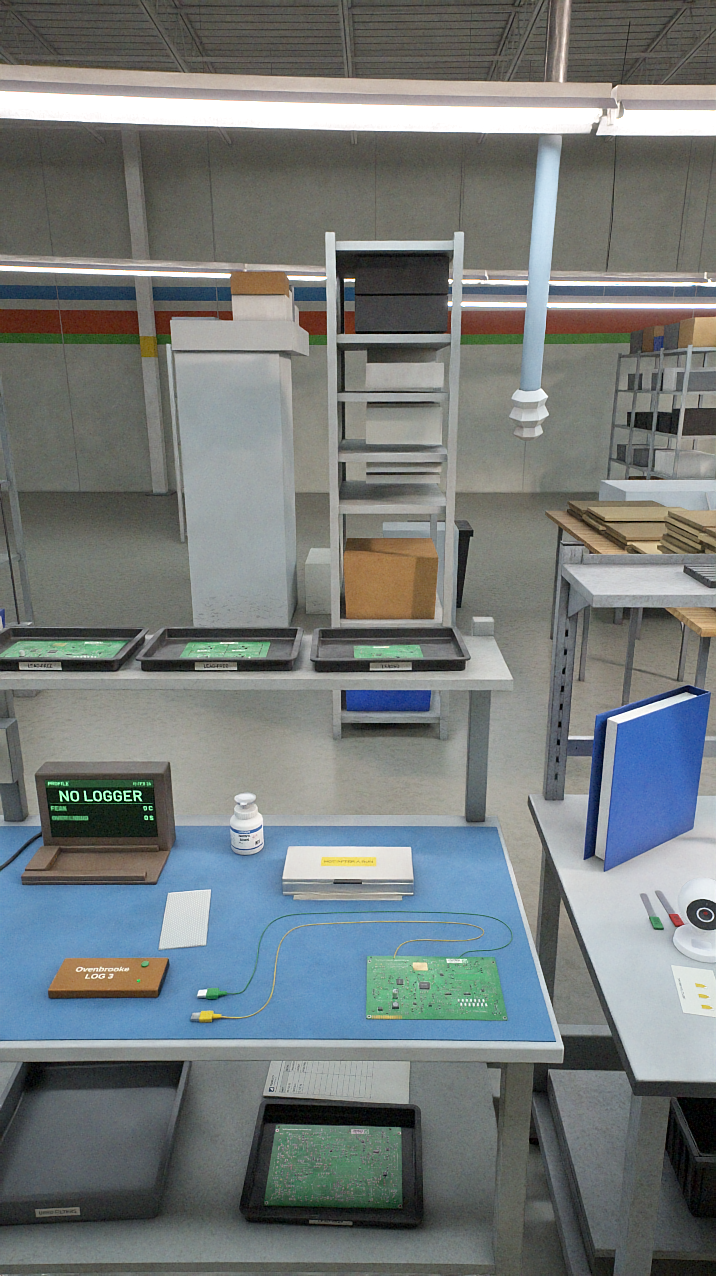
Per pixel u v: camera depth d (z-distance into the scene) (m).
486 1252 1.313
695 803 1.637
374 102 3.088
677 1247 1.556
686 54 8.942
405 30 9.635
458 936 1.336
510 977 1.246
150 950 1.307
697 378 9.611
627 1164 1.213
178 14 9.032
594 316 12.708
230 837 1.625
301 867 1.463
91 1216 1.359
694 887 1.276
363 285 3.674
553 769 1.745
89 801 1.536
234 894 1.446
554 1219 1.830
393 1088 1.599
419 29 9.619
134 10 8.999
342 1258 1.304
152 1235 1.340
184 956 1.293
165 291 12.661
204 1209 1.379
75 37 9.903
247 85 3.120
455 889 1.459
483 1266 1.298
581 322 12.735
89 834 1.557
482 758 1.640
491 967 1.264
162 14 9.261
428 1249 1.317
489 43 10.014
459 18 9.336
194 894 1.443
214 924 1.367
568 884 1.474
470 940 1.327
